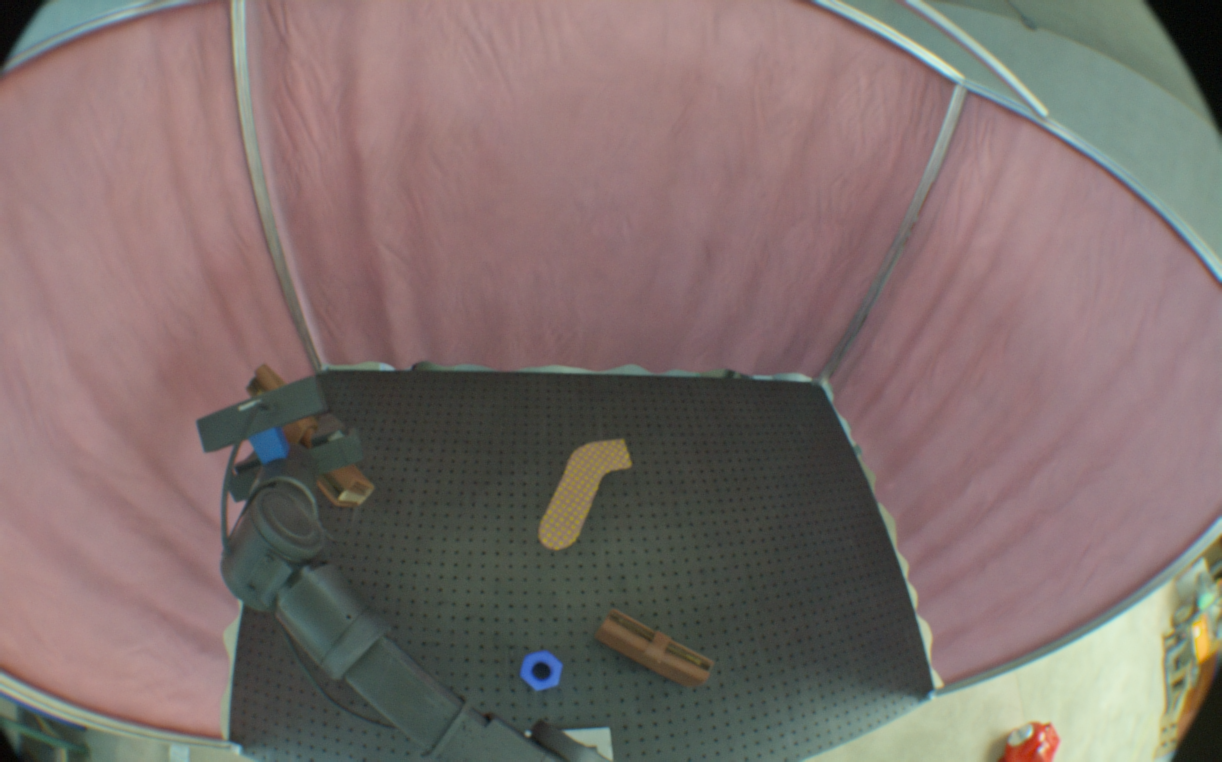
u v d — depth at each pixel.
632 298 0.956
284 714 0.462
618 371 1.854
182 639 0.382
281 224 0.707
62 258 0.191
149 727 0.216
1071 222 0.355
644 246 0.855
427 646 0.617
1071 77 0.689
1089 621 0.270
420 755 0.483
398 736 0.497
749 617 0.715
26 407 0.150
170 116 0.316
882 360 0.938
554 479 0.879
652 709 0.599
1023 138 0.404
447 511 0.797
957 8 1.250
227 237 0.558
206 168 0.445
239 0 0.301
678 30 0.521
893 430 0.894
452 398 0.988
